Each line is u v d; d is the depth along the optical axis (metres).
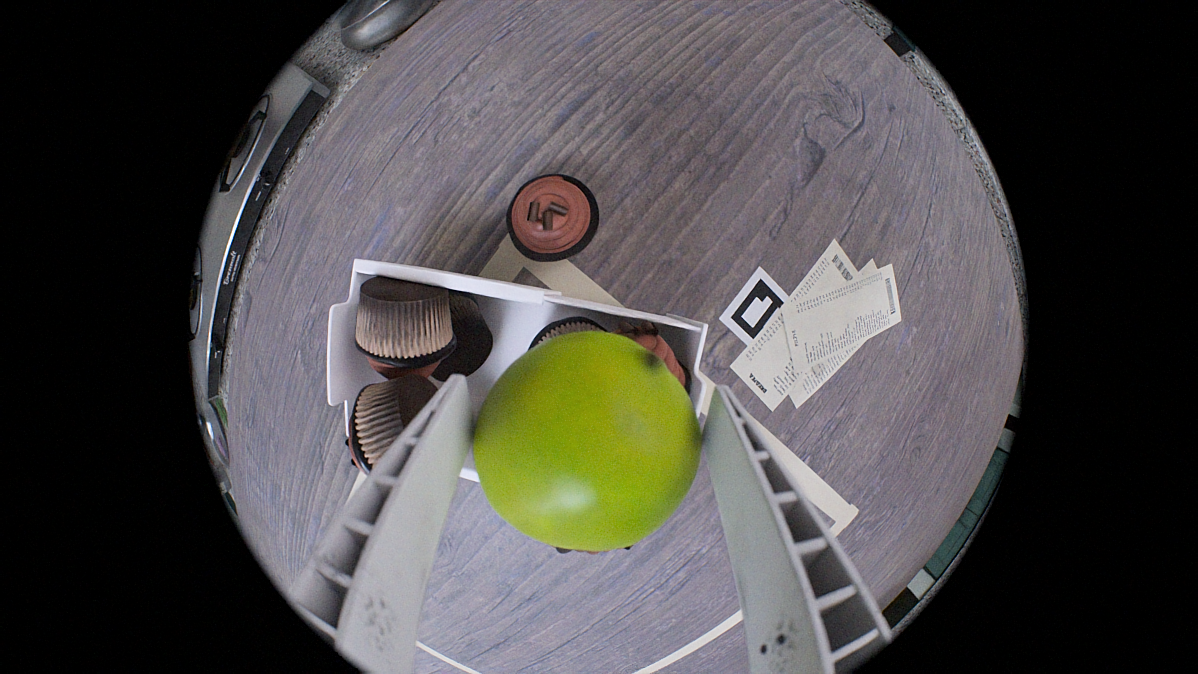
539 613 0.329
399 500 0.054
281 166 0.336
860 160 0.280
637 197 0.281
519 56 0.260
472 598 0.324
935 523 0.355
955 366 0.314
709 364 0.298
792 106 0.273
